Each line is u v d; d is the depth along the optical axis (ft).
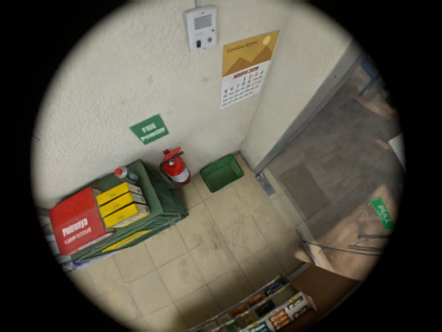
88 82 1.510
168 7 1.296
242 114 4.005
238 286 5.328
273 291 4.312
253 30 1.994
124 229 2.842
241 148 6.389
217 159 6.131
